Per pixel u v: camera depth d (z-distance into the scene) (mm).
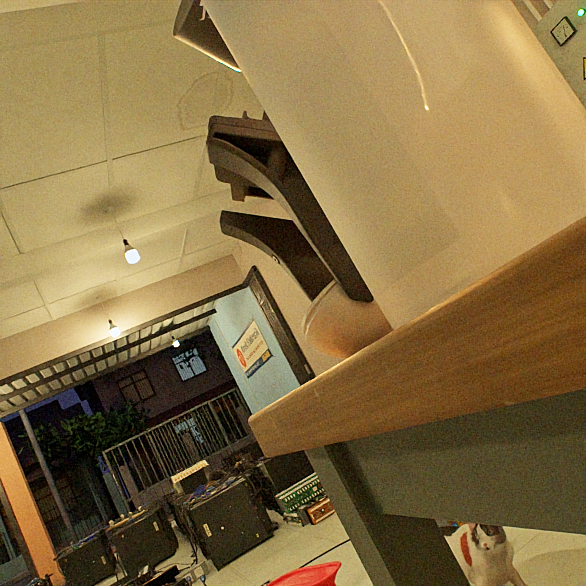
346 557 2683
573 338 89
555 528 151
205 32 311
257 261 6736
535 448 146
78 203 4341
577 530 144
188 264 6999
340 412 188
